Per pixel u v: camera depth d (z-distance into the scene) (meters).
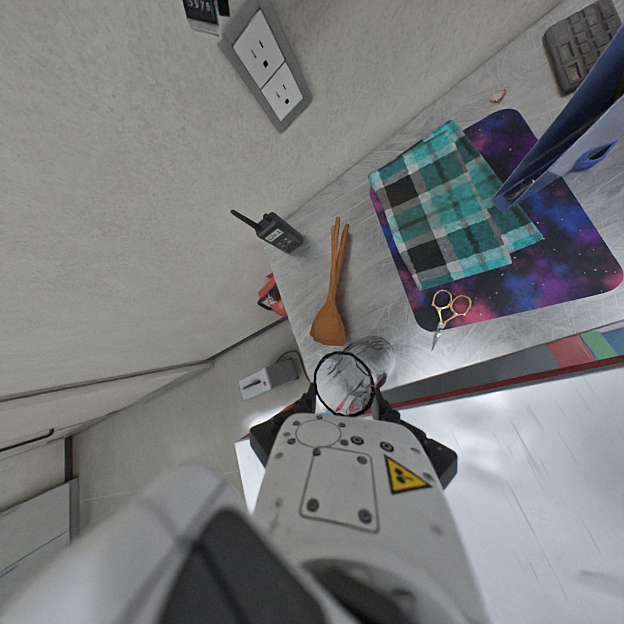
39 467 2.785
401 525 0.079
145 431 2.187
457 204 0.339
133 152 0.287
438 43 0.303
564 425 0.248
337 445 0.121
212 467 1.669
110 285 0.508
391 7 0.251
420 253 0.358
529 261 0.296
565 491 0.243
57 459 2.930
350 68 0.291
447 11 0.274
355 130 0.378
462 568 0.069
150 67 0.225
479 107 0.346
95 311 0.580
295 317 0.478
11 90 0.206
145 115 0.258
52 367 0.799
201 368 1.672
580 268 0.272
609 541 0.225
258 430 0.160
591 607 0.226
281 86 0.275
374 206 0.413
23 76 0.201
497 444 0.275
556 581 0.239
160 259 0.491
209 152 0.322
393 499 0.089
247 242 0.552
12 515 2.337
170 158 0.310
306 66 0.272
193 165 0.330
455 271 0.331
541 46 0.316
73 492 2.775
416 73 0.329
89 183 0.301
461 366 0.323
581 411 0.243
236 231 0.500
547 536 0.246
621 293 0.255
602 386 0.238
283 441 0.127
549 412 0.255
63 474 2.916
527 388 0.266
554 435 0.251
